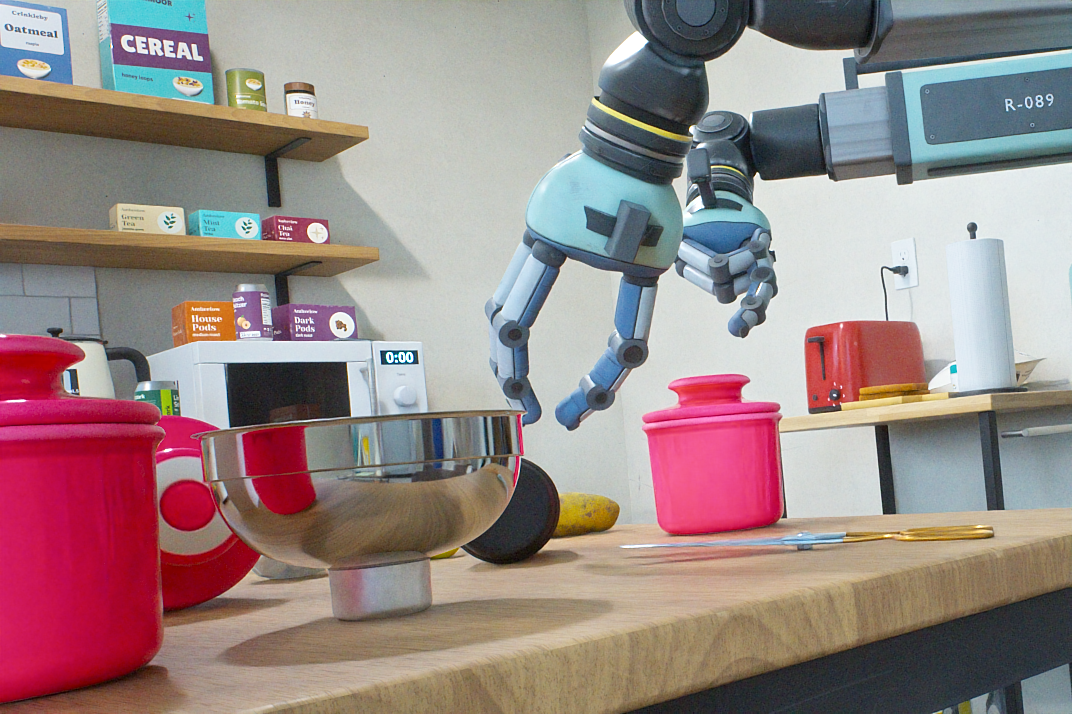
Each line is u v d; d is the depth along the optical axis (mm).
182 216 2514
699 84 656
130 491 384
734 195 1052
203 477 472
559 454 3348
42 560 356
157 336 2612
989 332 2225
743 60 3119
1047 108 1089
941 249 2729
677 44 644
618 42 3451
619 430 3507
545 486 734
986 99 1091
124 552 380
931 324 2759
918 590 508
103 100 2347
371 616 490
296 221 2694
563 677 376
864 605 483
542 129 3392
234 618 551
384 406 2530
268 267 2708
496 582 613
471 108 3229
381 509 458
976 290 2226
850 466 2944
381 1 3061
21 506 353
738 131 1112
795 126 1108
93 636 367
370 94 3019
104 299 2541
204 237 2465
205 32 2604
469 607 506
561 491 3344
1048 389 2561
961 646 592
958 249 2238
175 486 599
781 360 3082
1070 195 2503
